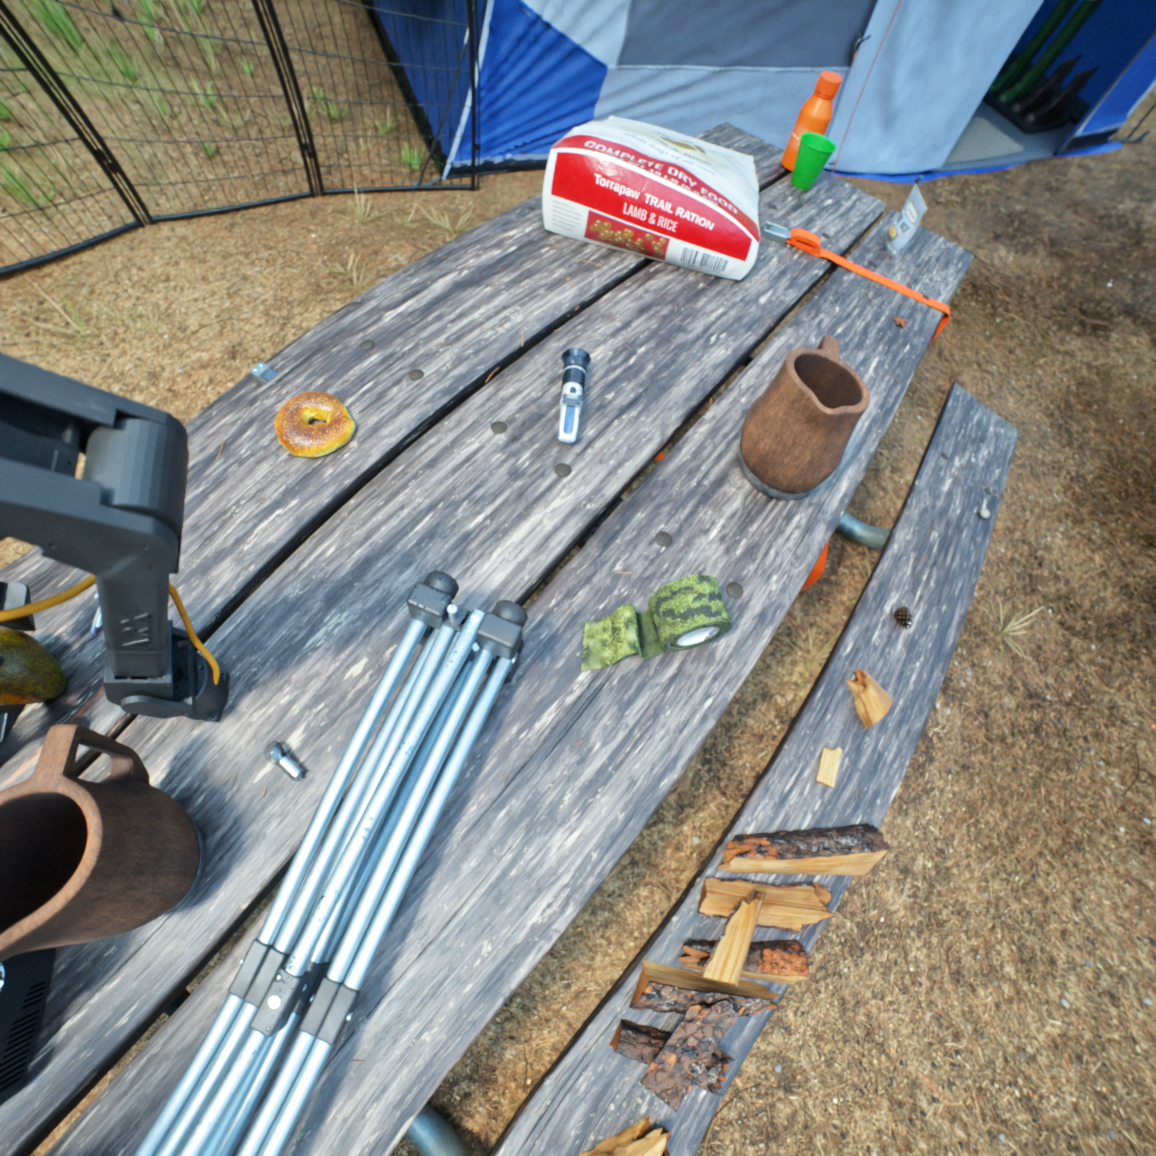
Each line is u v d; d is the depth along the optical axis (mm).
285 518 679
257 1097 415
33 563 929
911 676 1044
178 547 321
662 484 758
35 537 247
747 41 2257
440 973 502
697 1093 721
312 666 612
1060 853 1371
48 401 252
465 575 676
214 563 644
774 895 831
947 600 1129
